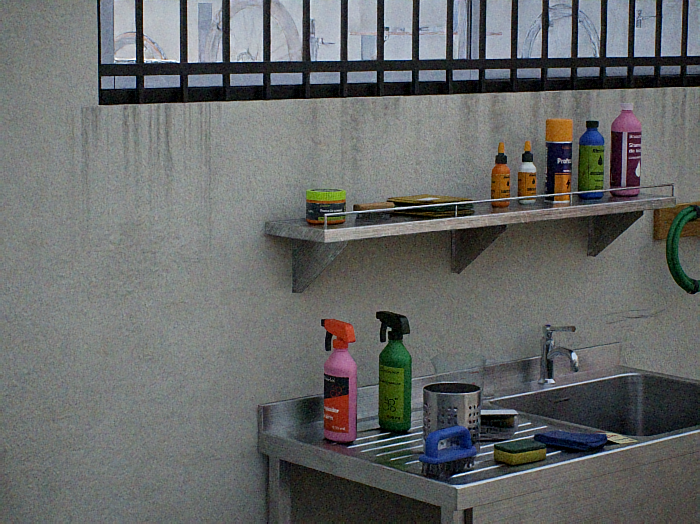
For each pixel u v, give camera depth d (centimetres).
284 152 384.8
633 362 471.3
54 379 351.9
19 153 341.4
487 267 430.5
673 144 472.9
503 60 427.4
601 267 458.6
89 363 357.0
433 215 392.0
